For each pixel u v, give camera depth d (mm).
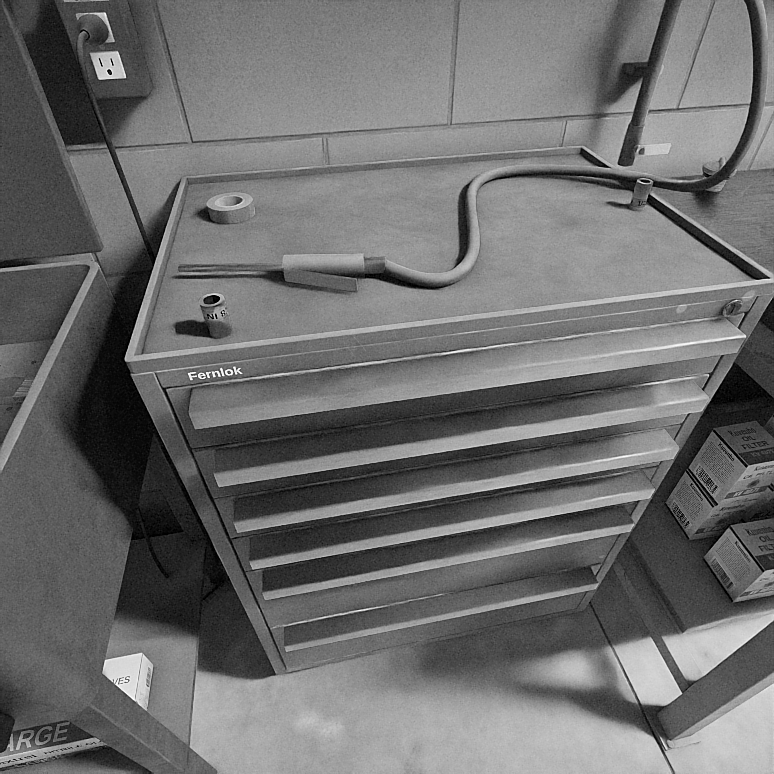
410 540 691
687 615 1022
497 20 723
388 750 1028
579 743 1033
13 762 821
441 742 1037
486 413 583
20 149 642
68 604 524
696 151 920
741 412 1441
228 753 1027
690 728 961
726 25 785
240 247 628
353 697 1099
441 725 1059
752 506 1143
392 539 680
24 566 462
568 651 1163
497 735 1044
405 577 838
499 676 1126
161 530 1380
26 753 805
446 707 1083
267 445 551
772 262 704
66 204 688
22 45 586
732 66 829
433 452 568
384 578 826
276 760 1017
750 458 967
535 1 716
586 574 940
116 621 1019
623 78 809
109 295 740
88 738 815
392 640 1014
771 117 903
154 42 666
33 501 488
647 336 536
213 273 582
